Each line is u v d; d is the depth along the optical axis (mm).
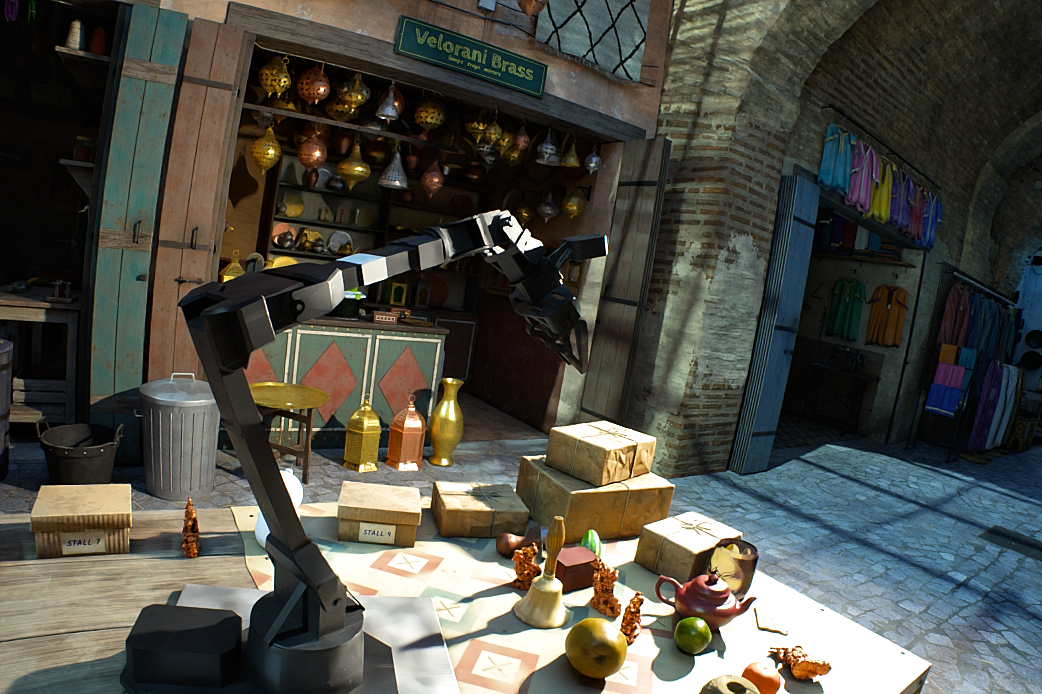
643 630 815
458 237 641
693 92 4004
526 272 710
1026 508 4322
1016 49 4998
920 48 4687
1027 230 7450
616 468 1129
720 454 4331
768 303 4242
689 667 731
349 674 569
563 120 3862
